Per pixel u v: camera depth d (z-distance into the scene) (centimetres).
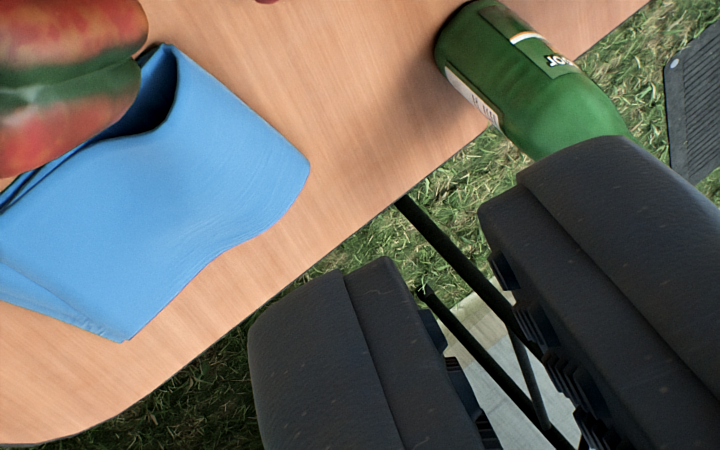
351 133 67.6
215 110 55.9
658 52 240.1
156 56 53.7
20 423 68.0
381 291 7.3
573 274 6.4
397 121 69.5
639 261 6.2
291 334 7.3
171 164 56.4
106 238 59.8
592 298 6.1
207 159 57.1
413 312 6.9
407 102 68.7
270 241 70.2
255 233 65.9
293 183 64.8
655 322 5.6
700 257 6.0
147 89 54.7
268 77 60.2
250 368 7.6
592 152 7.5
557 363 7.0
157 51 53.6
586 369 6.0
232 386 228.8
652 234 6.3
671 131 267.5
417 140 72.0
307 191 69.0
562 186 7.2
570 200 7.0
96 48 44.0
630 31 228.0
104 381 70.0
